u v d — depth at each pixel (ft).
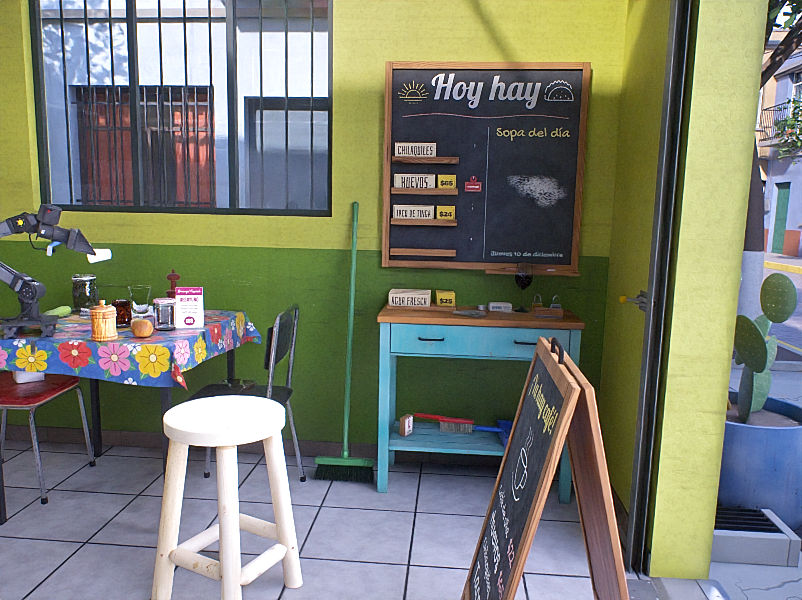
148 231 10.196
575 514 8.704
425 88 9.410
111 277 10.364
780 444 8.044
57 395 9.103
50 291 10.492
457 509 8.778
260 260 10.104
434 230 9.713
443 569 7.303
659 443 7.063
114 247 10.282
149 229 10.190
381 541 7.890
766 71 17.590
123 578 6.986
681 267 6.701
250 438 6.016
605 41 9.176
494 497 6.042
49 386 9.000
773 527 7.730
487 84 9.326
